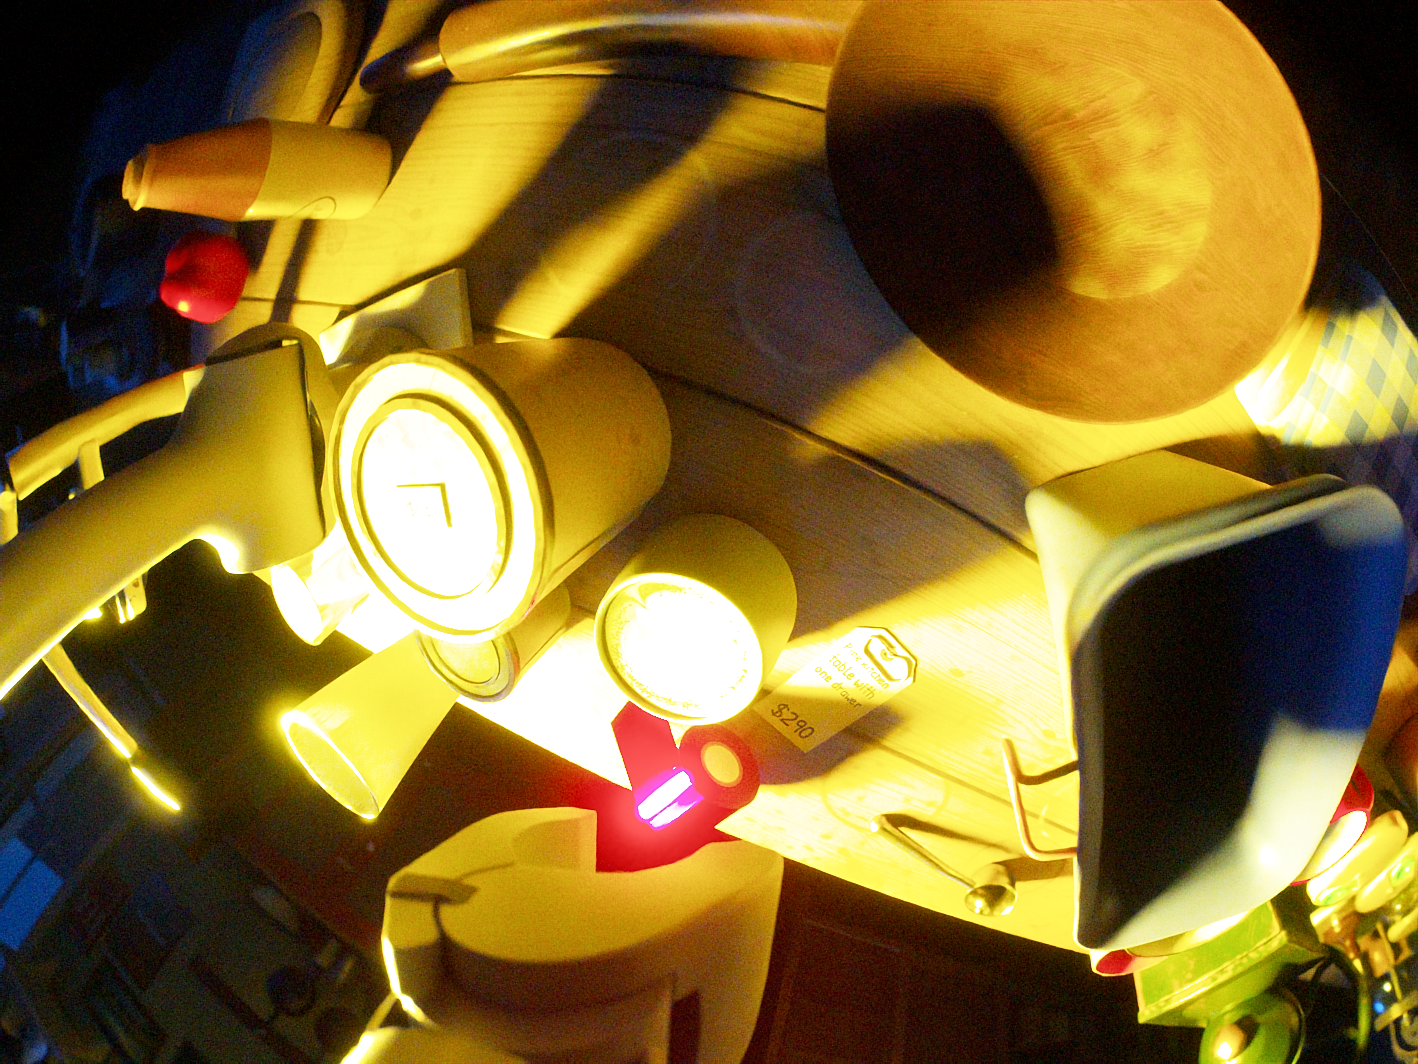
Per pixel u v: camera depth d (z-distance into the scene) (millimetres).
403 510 157
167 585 2043
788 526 253
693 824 314
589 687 354
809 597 273
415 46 87
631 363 210
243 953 1201
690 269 187
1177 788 202
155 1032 726
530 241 188
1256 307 64
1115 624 225
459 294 201
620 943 91
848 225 154
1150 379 112
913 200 143
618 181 164
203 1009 939
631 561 229
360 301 216
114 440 1498
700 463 244
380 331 208
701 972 108
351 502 161
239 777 1688
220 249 156
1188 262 85
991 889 369
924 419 204
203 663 1769
